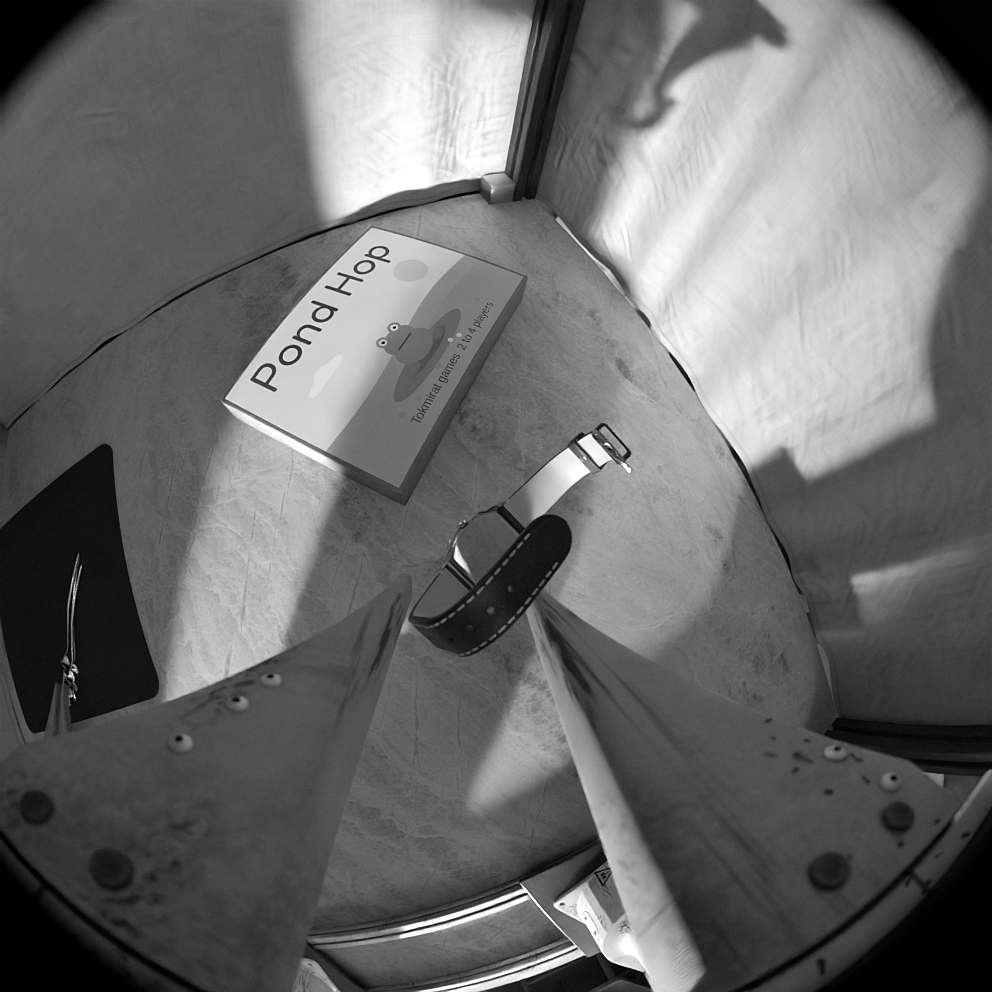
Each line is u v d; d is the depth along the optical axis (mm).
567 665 62
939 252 109
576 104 345
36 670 221
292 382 339
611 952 147
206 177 285
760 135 195
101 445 327
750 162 223
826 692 332
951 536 166
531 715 309
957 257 96
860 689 286
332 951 182
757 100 170
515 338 425
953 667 159
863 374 227
